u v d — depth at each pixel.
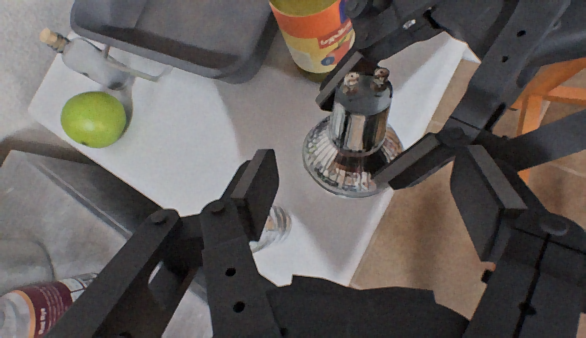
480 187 0.086
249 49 0.262
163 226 0.089
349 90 0.128
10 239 0.402
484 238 0.083
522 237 0.065
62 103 0.418
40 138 0.601
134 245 0.084
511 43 0.100
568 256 0.060
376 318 0.056
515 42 0.099
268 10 0.264
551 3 0.091
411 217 1.013
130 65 0.392
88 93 0.331
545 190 0.914
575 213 0.881
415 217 1.010
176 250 0.091
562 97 0.835
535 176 0.929
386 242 1.022
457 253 0.952
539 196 0.916
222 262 0.067
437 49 0.275
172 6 0.387
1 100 0.517
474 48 0.113
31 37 0.515
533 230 0.066
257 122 0.318
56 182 0.441
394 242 1.014
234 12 0.354
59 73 0.433
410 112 0.271
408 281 0.978
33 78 0.544
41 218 0.427
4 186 0.465
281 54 0.325
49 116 0.421
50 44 0.303
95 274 0.355
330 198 0.278
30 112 0.437
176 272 0.097
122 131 0.360
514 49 0.099
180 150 0.341
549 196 0.908
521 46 0.098
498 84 0.102
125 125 0.374
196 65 0.276
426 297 0.059
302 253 0.276
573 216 0.881
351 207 0.271
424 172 0.129
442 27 0.129
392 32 0.135
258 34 0.262
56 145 0.635
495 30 0.107
